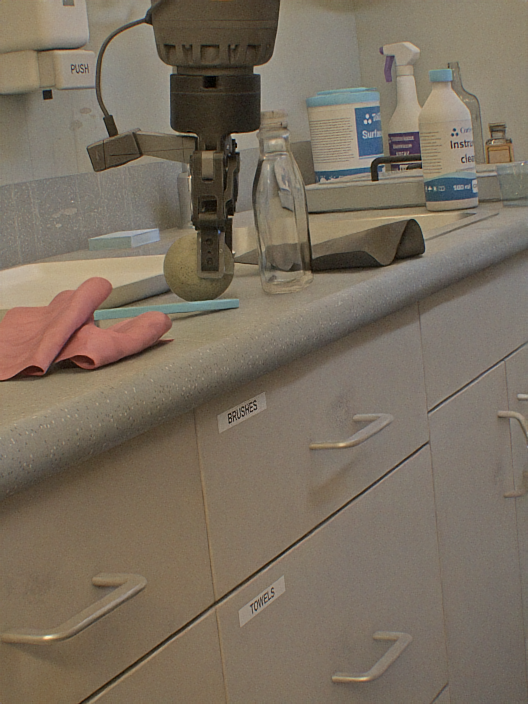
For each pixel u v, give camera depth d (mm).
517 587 1824
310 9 2879
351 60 3070
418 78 3069
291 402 1216
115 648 950
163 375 977
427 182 2089
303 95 2832
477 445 1684
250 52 1232
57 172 2039
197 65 1229
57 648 888
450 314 1608
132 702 967
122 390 930
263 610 1154
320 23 2923
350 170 2623
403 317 1470
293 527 1211
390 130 3027
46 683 876
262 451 1162
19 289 1544
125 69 2217
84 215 2061
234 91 1239
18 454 817
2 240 1879
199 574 1059
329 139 2624
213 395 1043
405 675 1445
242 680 1116
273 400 1184
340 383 1314
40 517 878
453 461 1602
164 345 1070
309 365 1252
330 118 2615
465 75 3030
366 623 1353
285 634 1190
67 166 2063
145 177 2222
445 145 2062
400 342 1459
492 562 1727
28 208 1935
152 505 1001
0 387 958
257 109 1262
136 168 2198
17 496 857
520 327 1870
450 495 1589
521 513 1849
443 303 1587
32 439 832
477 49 3011
